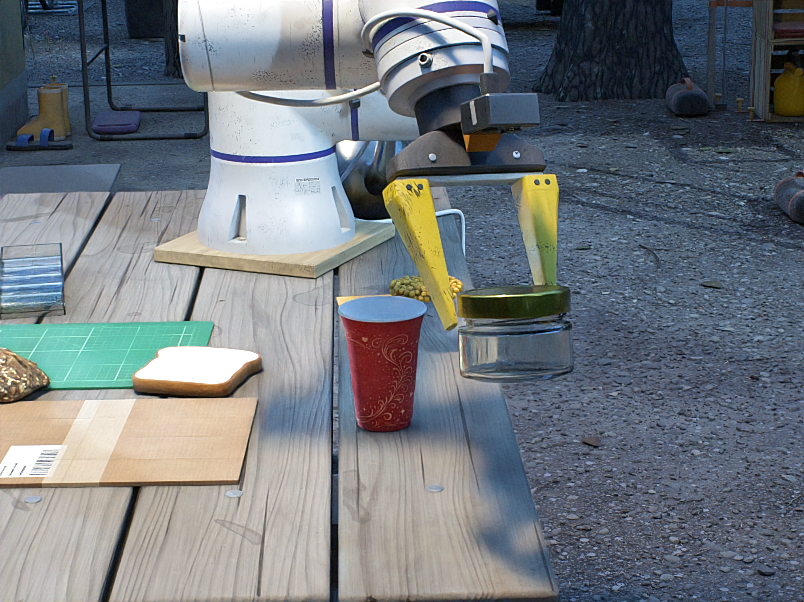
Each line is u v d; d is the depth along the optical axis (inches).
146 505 55.32
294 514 54.40
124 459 58.79
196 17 55.00
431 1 49.84
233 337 72.73
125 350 70.88
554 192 50.86
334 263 83.07
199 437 60.72
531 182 50.65
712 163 251.15
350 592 48.92
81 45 271.64
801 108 282.49
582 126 281.49
